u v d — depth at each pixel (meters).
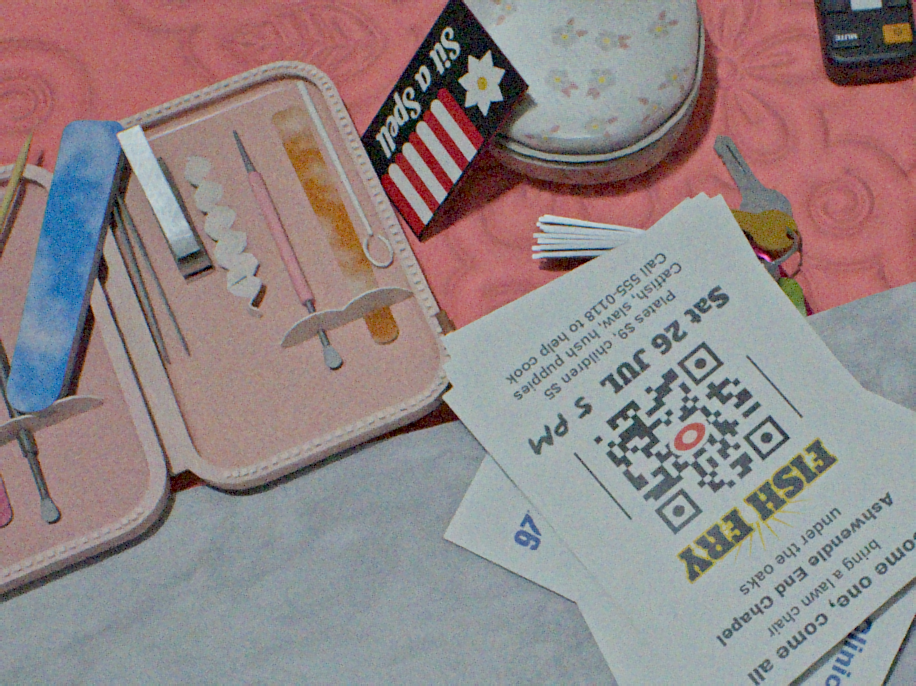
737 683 0.602
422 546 0.632
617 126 0.658
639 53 0.666
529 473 0.623
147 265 0.669
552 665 0.617
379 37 0.725
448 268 0.687
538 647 0.619
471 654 0.618
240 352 0.659
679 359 0.629
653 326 0.633
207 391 0.653
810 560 0.609
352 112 0.712
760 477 0.617
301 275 0.667
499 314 0.644
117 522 0.623
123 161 0.687
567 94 0.660
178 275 0.675
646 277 0.637
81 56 0.722
